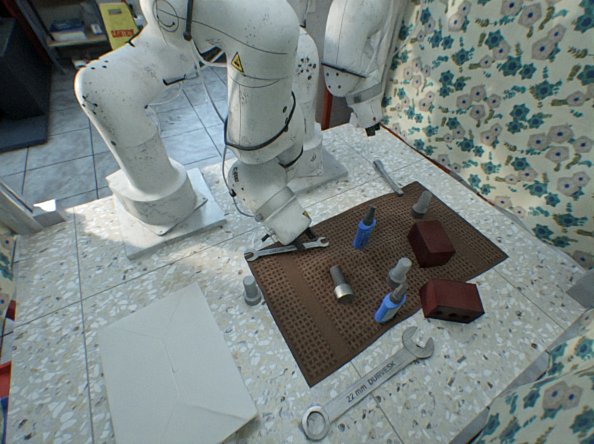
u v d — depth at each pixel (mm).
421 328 454
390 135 826
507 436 309
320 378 400
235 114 342
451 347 436
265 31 265
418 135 758
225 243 553
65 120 2212
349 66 496
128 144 432
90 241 546
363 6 438
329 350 425
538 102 505
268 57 282
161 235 537
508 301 490
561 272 533
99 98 374
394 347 434
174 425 323
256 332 442
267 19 261
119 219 564
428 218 610
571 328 1240
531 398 322
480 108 603
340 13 448
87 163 1877
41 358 408
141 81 411
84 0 2808
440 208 631
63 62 2939
